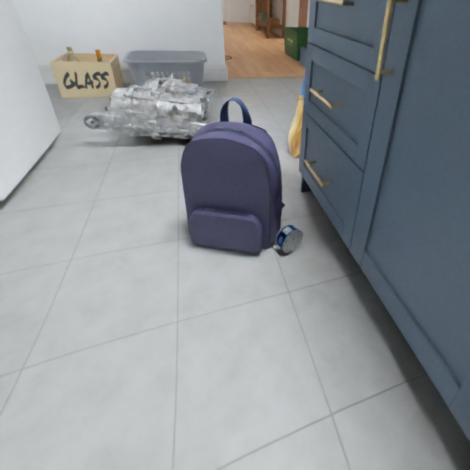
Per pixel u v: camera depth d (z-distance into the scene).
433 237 0.560
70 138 1.589
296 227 1.012
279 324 0.788
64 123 1.740
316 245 1.045
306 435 0.599
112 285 0.854
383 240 0.720
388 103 0.637
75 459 0.562
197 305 0.818
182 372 0.677
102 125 1.468
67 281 0.858
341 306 0.846
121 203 1.164
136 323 0.765
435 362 0.581
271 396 0.649
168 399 0.635
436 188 0.541
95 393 0.640
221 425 0.604
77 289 0.838
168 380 0.663
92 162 1.402
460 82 0.470
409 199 0.615
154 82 1.733
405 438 0.609
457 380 0.543
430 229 0.565
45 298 0.812
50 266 0.898
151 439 0.583
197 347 0.724
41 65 2.247
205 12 2.451
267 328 0.776
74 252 0.946
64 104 1.986
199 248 0.994
